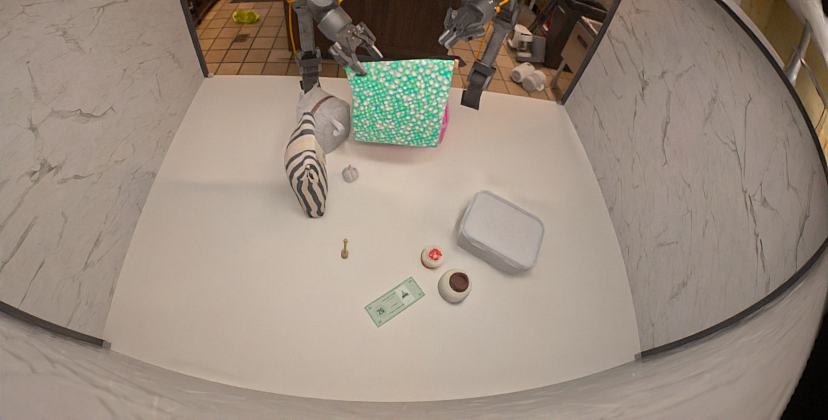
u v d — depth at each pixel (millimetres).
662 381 205
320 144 1009
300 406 462
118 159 782
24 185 448
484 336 712
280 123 1139
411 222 915
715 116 454
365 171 1020
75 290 586
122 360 509
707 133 488
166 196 946
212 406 319
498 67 2584
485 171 1028
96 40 628
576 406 265
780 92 201
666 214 641
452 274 767
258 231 889
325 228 900
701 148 512
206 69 1276
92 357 387
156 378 426
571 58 2055
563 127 1173
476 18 716
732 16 318
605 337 667
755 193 306
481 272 820
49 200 523
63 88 544
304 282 805
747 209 330
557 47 2435
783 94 190
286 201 950
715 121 455
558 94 2416
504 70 2564
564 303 747
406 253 857
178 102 1105
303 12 1008
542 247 858
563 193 975
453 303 770
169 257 825
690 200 547
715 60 428
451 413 403
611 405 207
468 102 1204
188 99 1180
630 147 828
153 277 785
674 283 558
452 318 746
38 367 173
